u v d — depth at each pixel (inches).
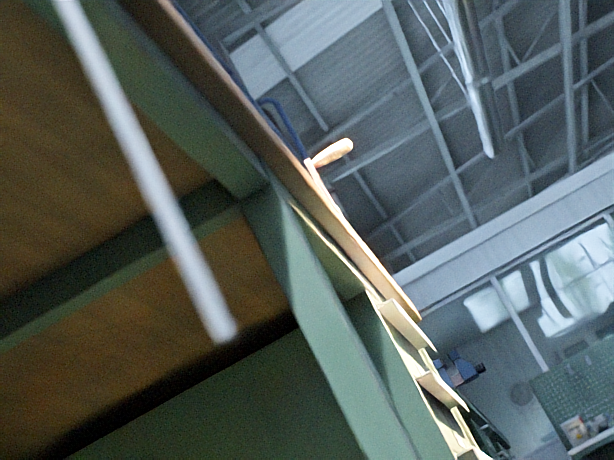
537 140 716.31
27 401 62.13
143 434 68.81
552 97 663.65
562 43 486.60
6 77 34.57
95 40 32.23
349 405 43.82
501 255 358.20
